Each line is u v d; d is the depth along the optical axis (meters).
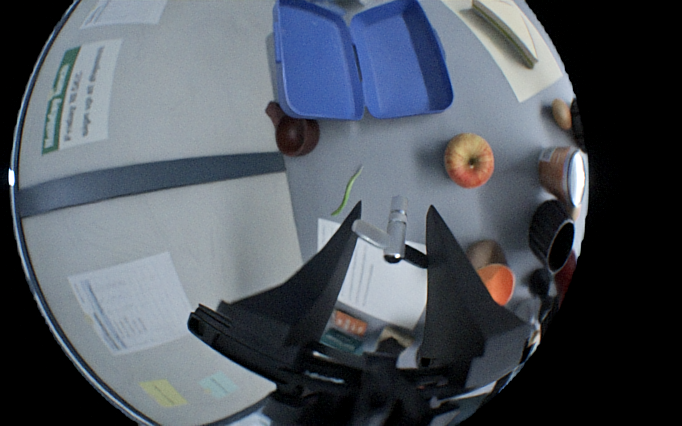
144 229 0.287
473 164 0.162
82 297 0.137
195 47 0.379
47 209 0.107
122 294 0.218
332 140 0.373
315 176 0.418
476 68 0.157
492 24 0.095
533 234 0.097
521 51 0.071
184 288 0.324
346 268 0.087
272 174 0.539
